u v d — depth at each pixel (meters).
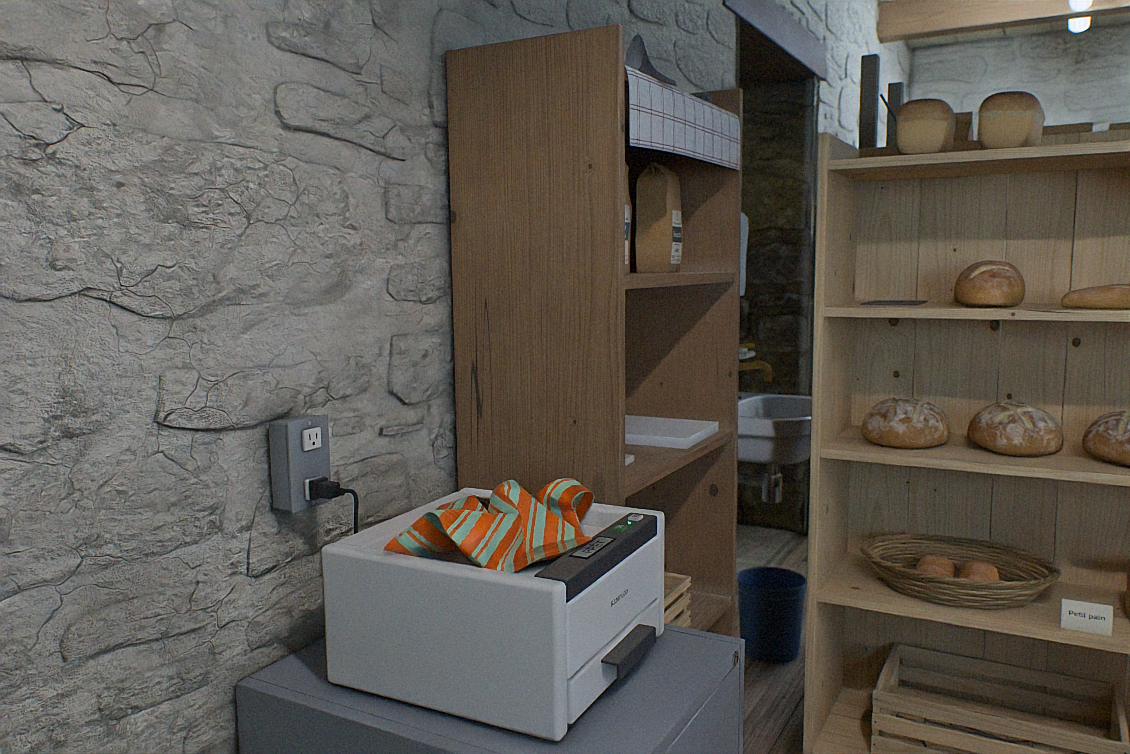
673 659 1.291
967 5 4.861
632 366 2.149
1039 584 1.896
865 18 4.802
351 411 1.434
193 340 1.165
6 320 0.955
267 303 1.269
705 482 2.092
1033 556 2.065
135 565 1.108
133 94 1.073
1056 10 4.663
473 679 1.099
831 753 2.089
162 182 1.106
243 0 1.205
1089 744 1.838
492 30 1.732
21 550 0.980
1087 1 4.484
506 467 1.616
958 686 2.229
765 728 2.464
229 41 1.189
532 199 1.524
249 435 1.254
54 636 1.022
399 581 1.135
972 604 1.938
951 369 2.176
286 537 1.315
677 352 2.088
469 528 1.163
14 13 0.938
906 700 2.010
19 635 0.986
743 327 4.243
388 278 1.494
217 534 1.215
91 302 1.038
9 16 0.933
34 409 0.981
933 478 2.226
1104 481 1.751
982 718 1.935
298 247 1.313
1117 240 1.978
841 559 2.286
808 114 3.992
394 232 1.506
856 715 2.250
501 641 1.073
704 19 2.712
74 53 1.000
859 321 2.270
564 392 1.538
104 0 1.033
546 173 1.505
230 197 1.194
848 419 2.280
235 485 1.238
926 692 2.269
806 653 2.086
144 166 1.082
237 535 1.244
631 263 2.119
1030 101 1.779
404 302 1.537
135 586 1.111
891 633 2.323
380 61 1.451
